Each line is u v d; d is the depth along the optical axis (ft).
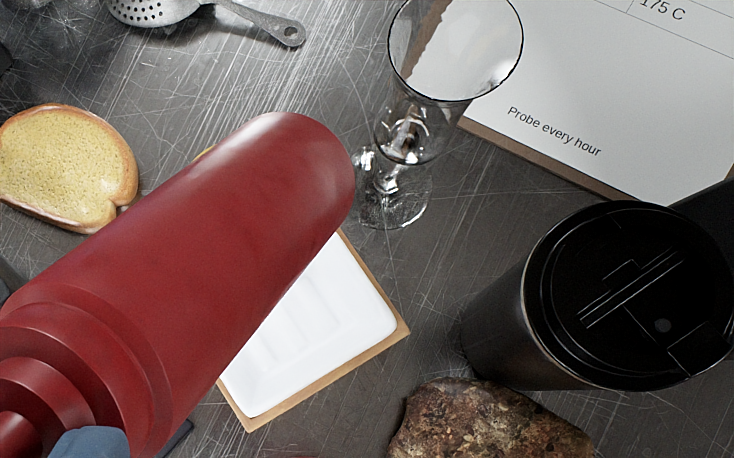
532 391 1.710
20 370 0.588
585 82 1.764
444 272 1.781
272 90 1.922
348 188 0.949
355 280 1.670
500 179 1.785
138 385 0.597
